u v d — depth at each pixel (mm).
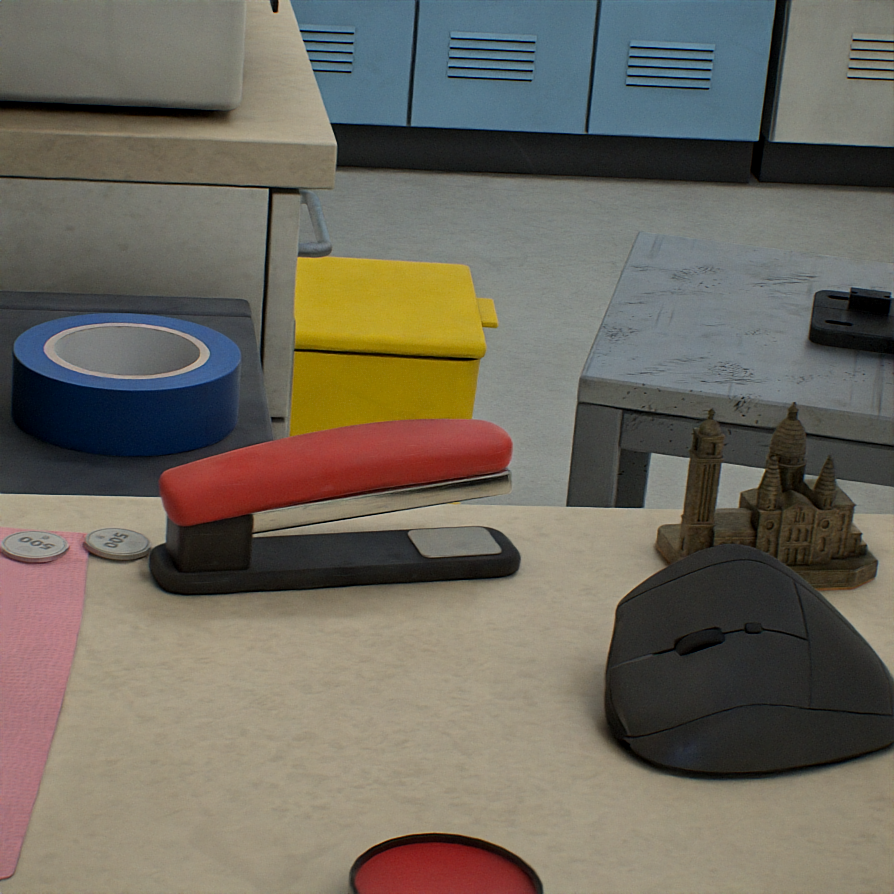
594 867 828
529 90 4240
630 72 4248
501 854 806
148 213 1560
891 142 4350
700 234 4082
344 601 1000
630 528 1089
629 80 4253
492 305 2746
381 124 4233
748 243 4056
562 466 3114
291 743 890
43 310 1509
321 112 1624
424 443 1005
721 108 4292
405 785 868
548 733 911
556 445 3178
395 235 3951
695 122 4295
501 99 4240
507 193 4218
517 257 3893
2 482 1261
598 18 4218
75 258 1565
